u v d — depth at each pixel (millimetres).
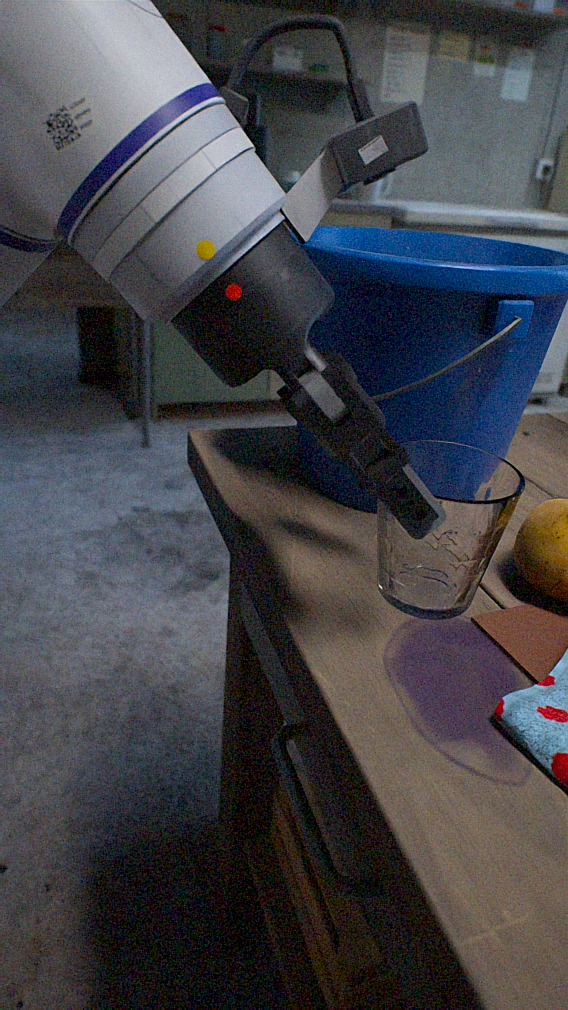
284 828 746
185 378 2599
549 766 293
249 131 2369
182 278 290
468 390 443
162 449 2426
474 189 3245
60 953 897
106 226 284
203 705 1318
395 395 432
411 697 331
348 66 300
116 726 1254
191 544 1855
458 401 447
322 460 511
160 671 1395
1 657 1396
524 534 419
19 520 1900
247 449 599
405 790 283
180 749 1217
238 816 787
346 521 492
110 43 260
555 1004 214
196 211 280
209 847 1050
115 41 261
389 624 385
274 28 300
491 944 229
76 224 290
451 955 229
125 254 290
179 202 278
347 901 638
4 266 329
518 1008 212
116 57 261
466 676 349
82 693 1322
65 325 3946
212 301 303
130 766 1175
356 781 298
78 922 934
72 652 1426
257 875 773
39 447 2360
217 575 1728
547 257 516
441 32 2868
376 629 380
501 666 358
